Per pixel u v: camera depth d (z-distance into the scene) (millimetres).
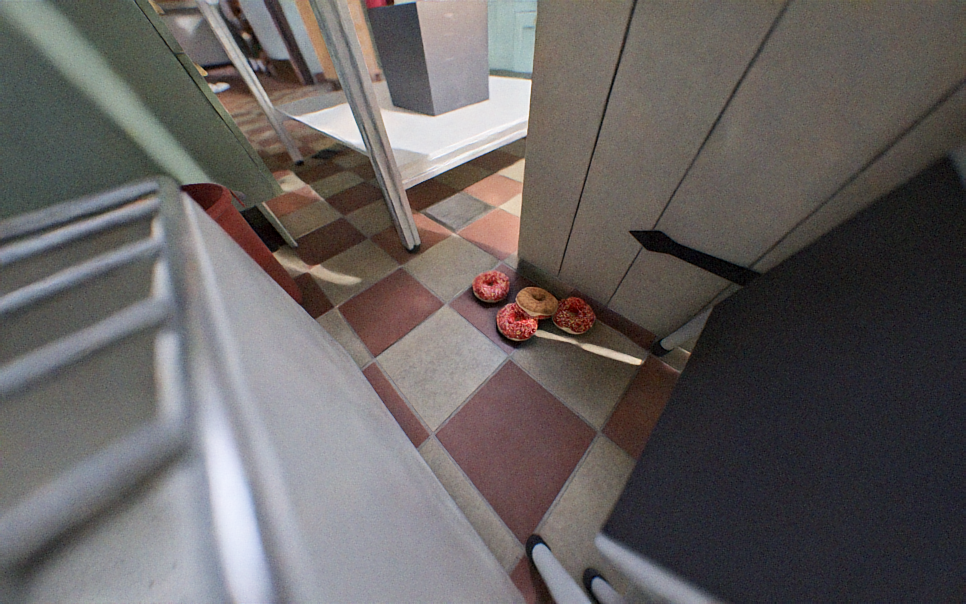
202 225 177
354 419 178
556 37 299
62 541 262
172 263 115
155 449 66
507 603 175
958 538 56
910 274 111
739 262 306
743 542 94
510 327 479
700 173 282
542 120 376
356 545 79
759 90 217
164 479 296
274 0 2284
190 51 3821
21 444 209
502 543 308
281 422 92
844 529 73
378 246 723
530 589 281
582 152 363
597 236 432
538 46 319
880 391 90
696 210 306
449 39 651
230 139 528
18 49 333
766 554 85
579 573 286
